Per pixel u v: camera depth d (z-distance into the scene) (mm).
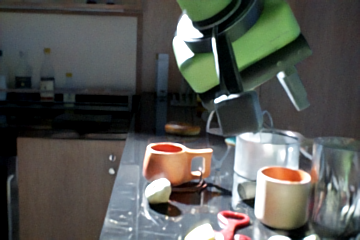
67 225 1671
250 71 327
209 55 315
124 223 641
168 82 2114
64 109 1990
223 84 249
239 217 672
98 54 2074
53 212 1661
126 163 938
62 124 1667
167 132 1245
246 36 307
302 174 670
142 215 672
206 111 1623
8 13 2034
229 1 300
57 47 2066
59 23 2045
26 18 2039
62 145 1611
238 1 337
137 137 1178
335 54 2098
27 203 1653
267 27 305
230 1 300
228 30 294
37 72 2087
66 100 2002
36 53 2070
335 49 2093
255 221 664
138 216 667
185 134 1211
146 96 1963
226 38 292
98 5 1780
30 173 1630
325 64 2106
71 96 2002
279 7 299
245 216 667
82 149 1615
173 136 1203
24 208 1656
